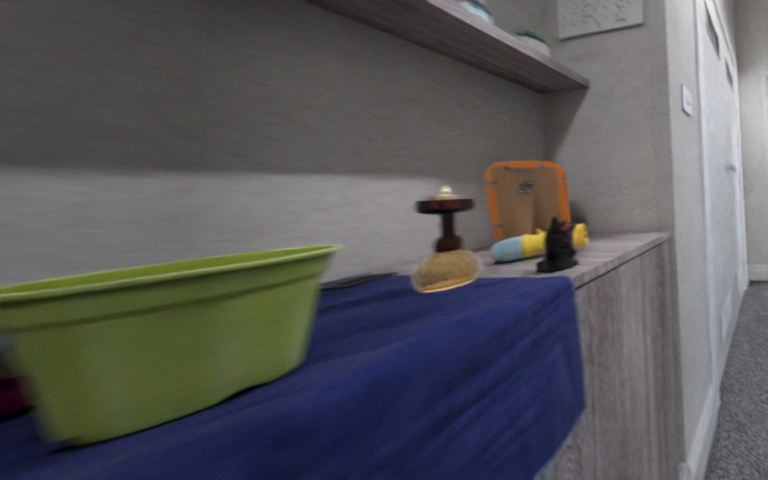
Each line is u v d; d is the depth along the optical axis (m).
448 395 0.194
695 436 0.726
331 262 0.382
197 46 0.299
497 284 0.315
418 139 0.483
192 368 0.133
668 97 0.675
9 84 0.224
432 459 0.180
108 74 0.258
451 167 0.531
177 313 0.129
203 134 0.300
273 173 0.341
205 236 0.298
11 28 0.225
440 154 0.514
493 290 0.295
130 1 0.268
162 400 0.128
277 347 0.157
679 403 0.663
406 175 0.465
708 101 1.127
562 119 0.740
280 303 0.157
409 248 0.464
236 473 0.118
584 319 0.350
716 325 1.064
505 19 0.658
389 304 0.269
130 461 0.109
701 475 0.719
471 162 0.567
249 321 0.147
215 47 0.309
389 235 0.441
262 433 0.127
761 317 1.618
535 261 0.420
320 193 0.375
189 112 0.293
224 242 0.308
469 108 0.569
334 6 0.383
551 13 0.750
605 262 0.397
